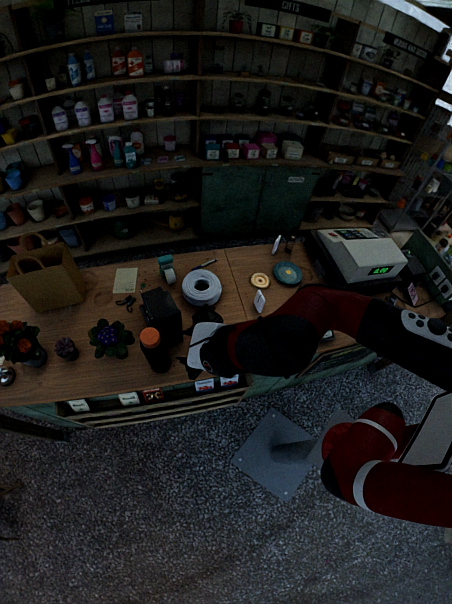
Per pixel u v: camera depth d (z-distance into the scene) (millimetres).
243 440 1655
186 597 1054
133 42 1212
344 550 1244
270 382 1495
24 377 867
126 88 1482
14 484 1283
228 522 1350
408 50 1222
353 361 1594
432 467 352
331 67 1505
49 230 2243
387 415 549
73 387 877
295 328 337
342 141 2243
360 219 2969
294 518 1376
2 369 826
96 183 2100
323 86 1554
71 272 957
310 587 1110
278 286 1210
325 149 2024
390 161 2170
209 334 482
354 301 390
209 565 1187
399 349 337
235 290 1177
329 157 2025
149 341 733
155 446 1583
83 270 1172
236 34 1135
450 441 365
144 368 949
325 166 2036
